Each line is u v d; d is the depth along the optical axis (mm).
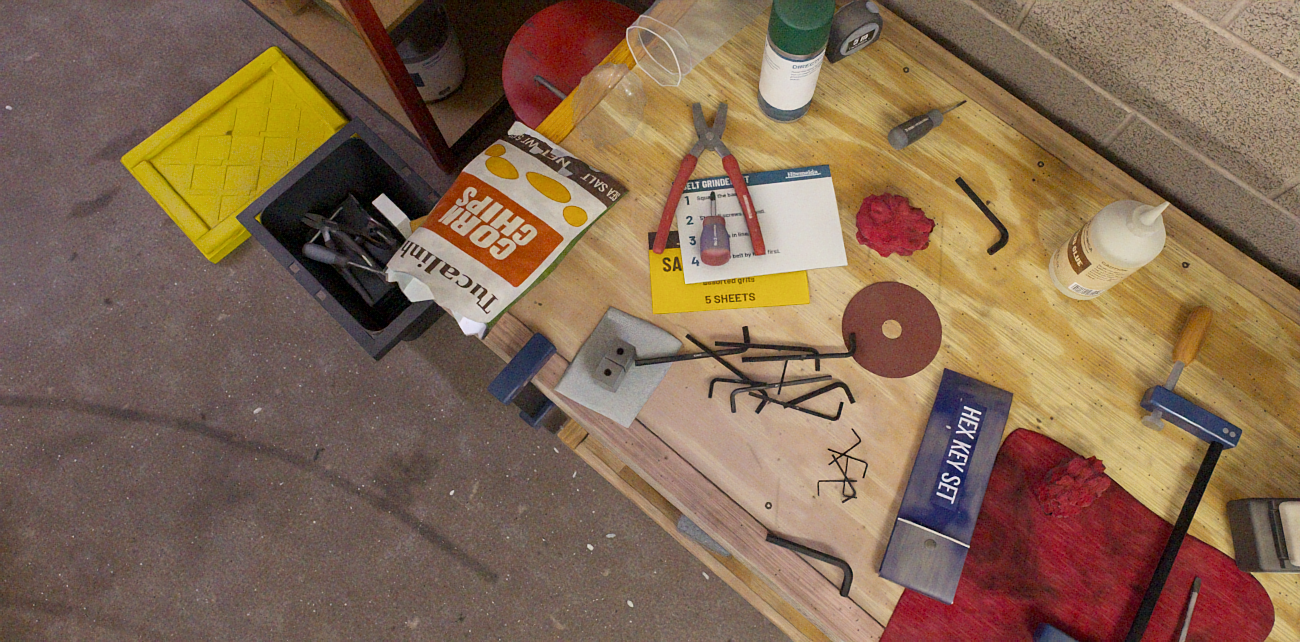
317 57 2125
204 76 2159
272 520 1874
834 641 1074
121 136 2113
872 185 1113
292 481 1896
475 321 981
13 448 1911
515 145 1104
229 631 1814
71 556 1852
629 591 1841
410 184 1849
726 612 1832
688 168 1100
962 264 1086
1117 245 945
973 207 1106
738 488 1009
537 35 1722
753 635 1820
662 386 1041
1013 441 1025
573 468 1909
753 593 1460
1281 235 1291
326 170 1890
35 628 1814
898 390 1042
